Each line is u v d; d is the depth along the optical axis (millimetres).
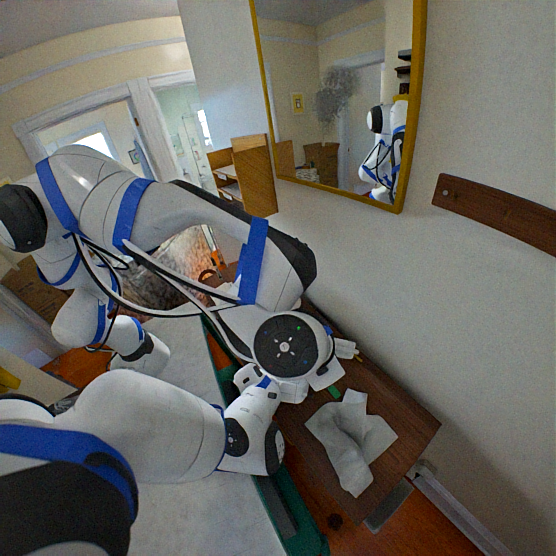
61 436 74
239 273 328
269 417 351
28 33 488
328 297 702
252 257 249
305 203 551
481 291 252
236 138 666
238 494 345
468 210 215
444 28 123
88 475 65
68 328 329
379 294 473
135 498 85
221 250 2161
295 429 467
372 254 433
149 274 1049
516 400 236
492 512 334
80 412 108
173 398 170
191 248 1397
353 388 527
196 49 558
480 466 350
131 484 87
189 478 154
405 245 348
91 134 2625
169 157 1803
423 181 261
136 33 1000
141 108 1396
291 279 264
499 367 257
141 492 337
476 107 152
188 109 3464
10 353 674
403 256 363
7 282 1061
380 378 534
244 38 363
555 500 158
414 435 400
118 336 468
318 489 804
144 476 116
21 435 60
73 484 55
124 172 197
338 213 462
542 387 190
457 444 412
